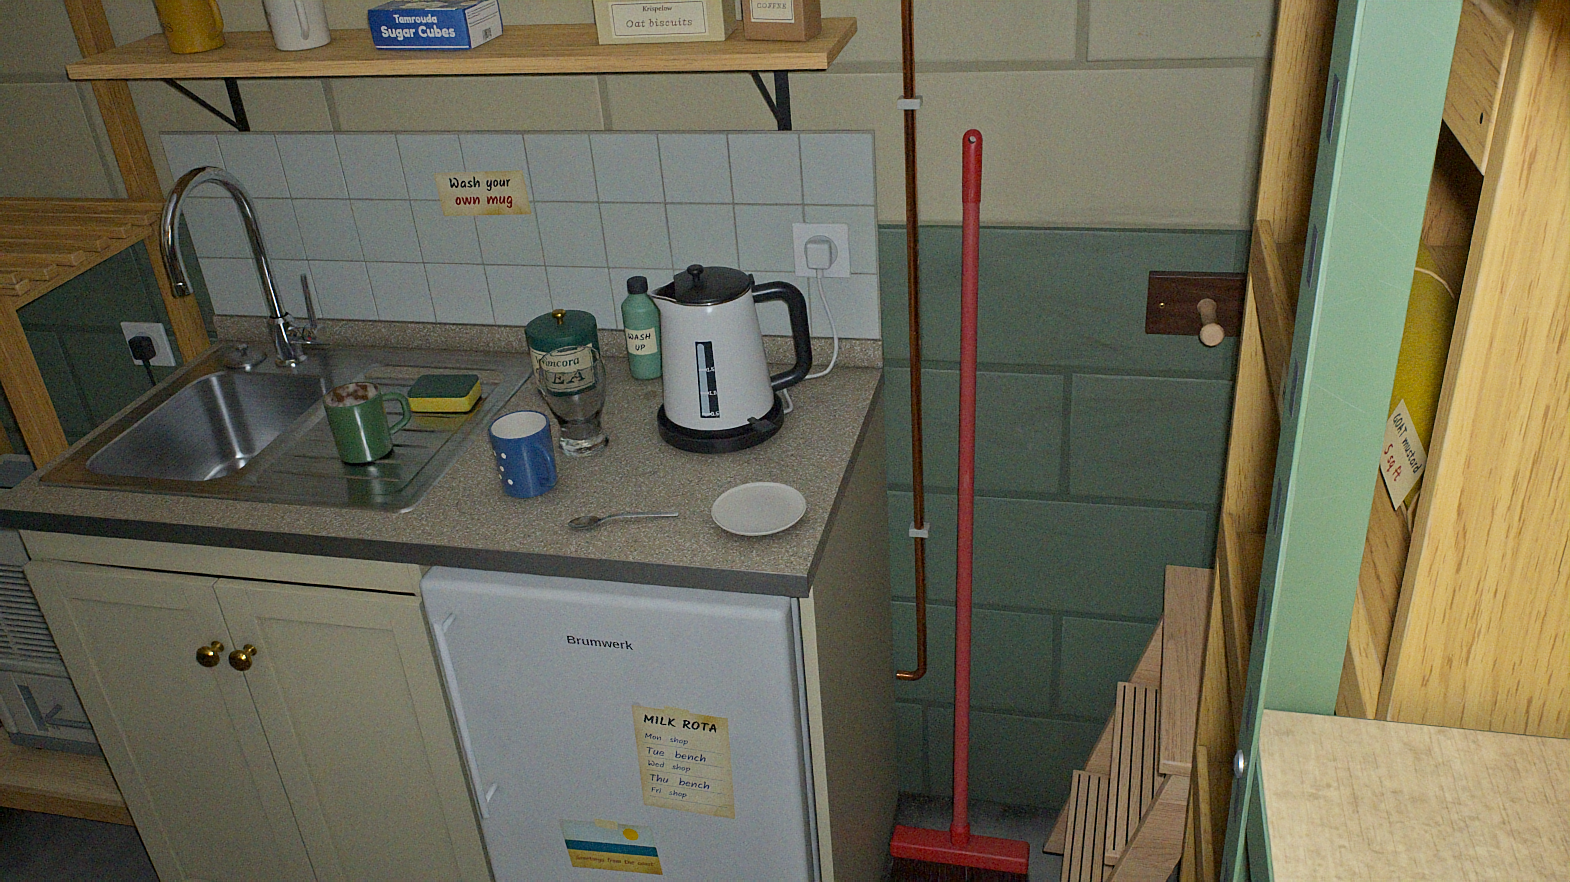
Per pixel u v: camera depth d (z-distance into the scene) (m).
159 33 1.972
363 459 1.808
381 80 1.932
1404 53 0.408
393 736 1.845
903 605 2.186
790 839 1.721
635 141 1.871
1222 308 1.776
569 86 1.865
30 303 2.315
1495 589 0.509
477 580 1.641
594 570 1.572
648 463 1.752
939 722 2.296
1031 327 1.880
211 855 2.097
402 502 1.704
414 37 1.719
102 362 2.343
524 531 1.625
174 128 2.061
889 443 2.036
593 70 1.628
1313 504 0.493
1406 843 0.475
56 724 2.296
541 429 1.663
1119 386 1.894
